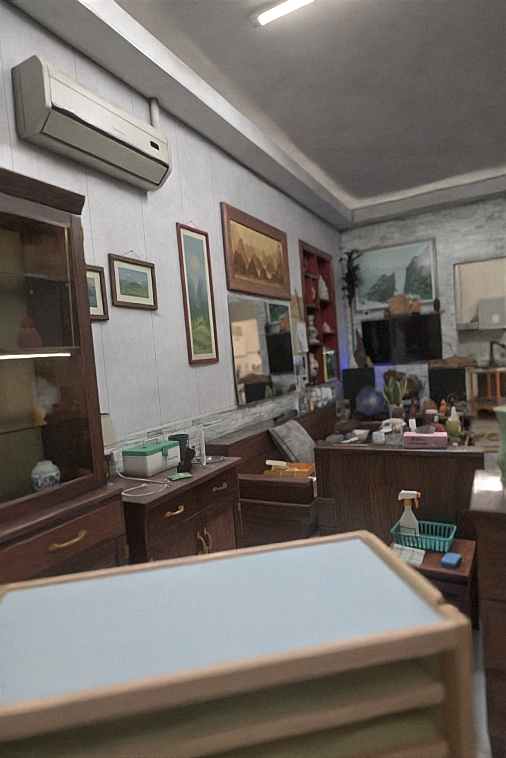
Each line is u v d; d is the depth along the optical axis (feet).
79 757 2.824
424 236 18.144
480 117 12.228
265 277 13.082
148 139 7.887
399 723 3.369
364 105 11.162
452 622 2.941
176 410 9.265
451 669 3.007
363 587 3.536
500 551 4.144
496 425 21.629
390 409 16.185
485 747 4.635
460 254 17.592
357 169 15.110
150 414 8.569
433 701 3.096
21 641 3.178
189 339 9.649
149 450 7.416
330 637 2.951
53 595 3.798
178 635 3.103
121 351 7.974
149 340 8.630
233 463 8.010
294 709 3.071
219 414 10.671
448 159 14.877
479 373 24.804
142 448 7.651
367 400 16.620
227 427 10.960
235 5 7.678
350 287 18.666
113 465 7.690
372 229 19.075
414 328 18.361
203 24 8.054
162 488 6.642
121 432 7.893
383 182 16.494
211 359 10.362
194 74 8.893
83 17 6.710
